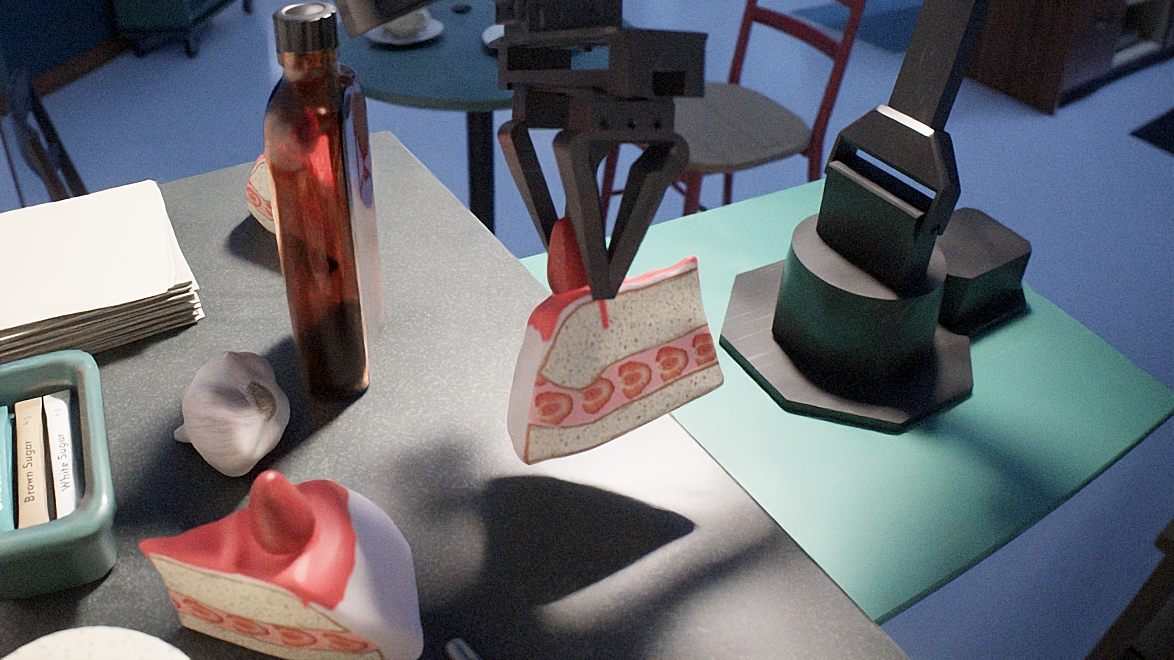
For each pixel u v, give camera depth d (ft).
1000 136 8.477
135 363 1.663
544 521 1.251
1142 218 6.696
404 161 2.367
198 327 1.759
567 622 1.085
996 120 8.843
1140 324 5.399
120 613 1.136
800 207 2.588
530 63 1.395
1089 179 7.457
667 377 1.203
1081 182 7.423
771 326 2.046
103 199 2.038
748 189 7.914
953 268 1.931
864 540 1.464
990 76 9.629
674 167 1.089
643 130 1.070
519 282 1.822
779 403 1.839
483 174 5.412
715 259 2.381
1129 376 1.695
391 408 1.508
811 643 0.991
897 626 3.723
